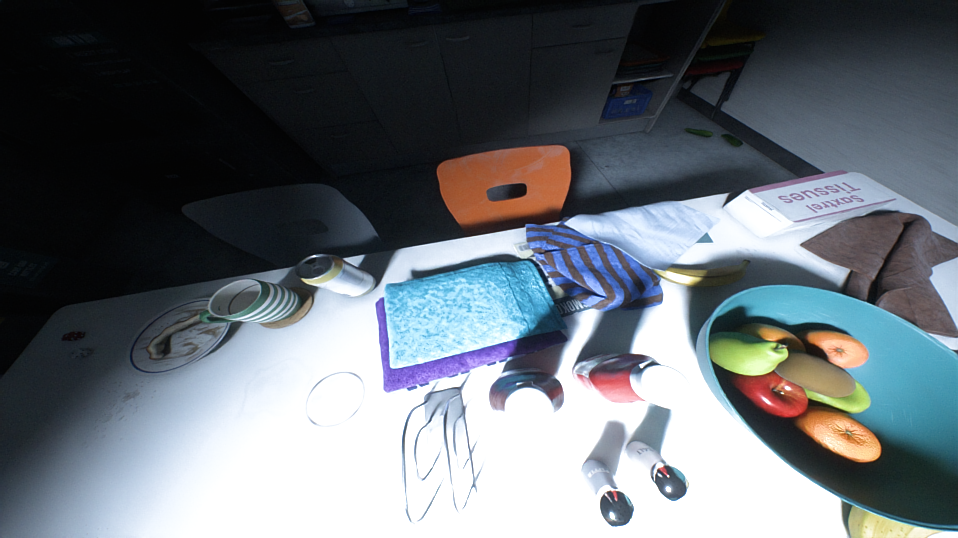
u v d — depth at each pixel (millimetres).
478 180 695
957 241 485
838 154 1389
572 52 1295
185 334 442
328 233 739
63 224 1458
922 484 246
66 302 1175
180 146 1183
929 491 239
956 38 990
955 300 420
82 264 1215
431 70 1249
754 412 340
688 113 2078
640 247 507
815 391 288
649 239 520
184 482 330
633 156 1782
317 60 1125
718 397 294
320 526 301
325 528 300
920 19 1050
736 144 1762
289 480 327
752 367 298
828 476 255
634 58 1497
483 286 411
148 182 1467
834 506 291
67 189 1512
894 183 1236
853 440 267
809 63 1394
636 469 298
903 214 495
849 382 274
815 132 1451
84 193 1573
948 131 1062
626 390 235
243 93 1281
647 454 296
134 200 1757
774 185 503
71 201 1513
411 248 537
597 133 1896
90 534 306
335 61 1141
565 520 294
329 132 1448
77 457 351
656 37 1595
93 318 476
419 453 336
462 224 812
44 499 327
